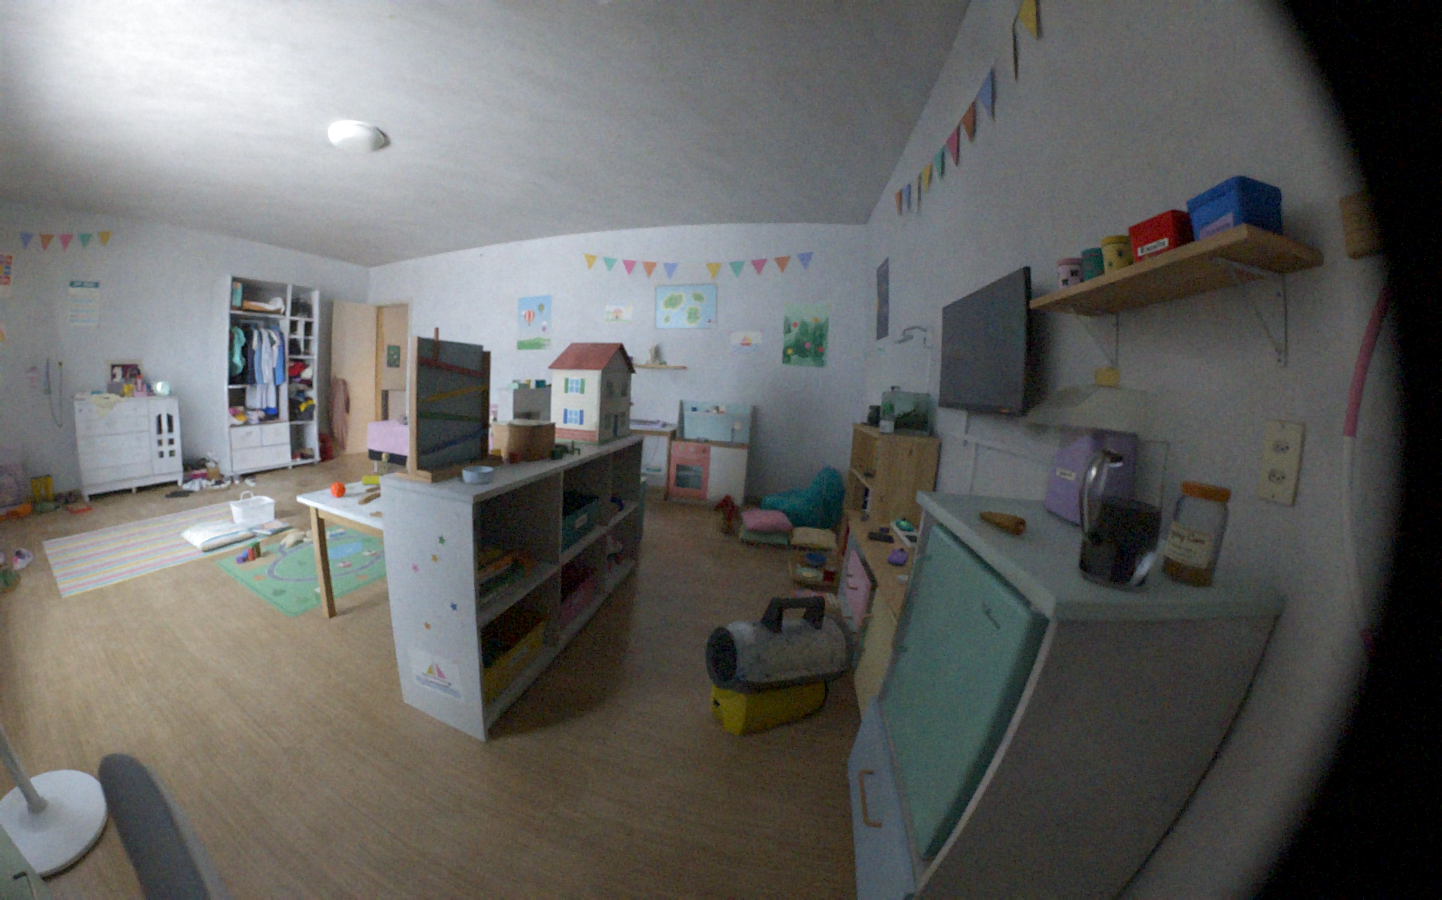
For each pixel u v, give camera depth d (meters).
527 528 1.600
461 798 0.933
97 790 0.547
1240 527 0.271
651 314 4.330
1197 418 0.384
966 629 0.568
